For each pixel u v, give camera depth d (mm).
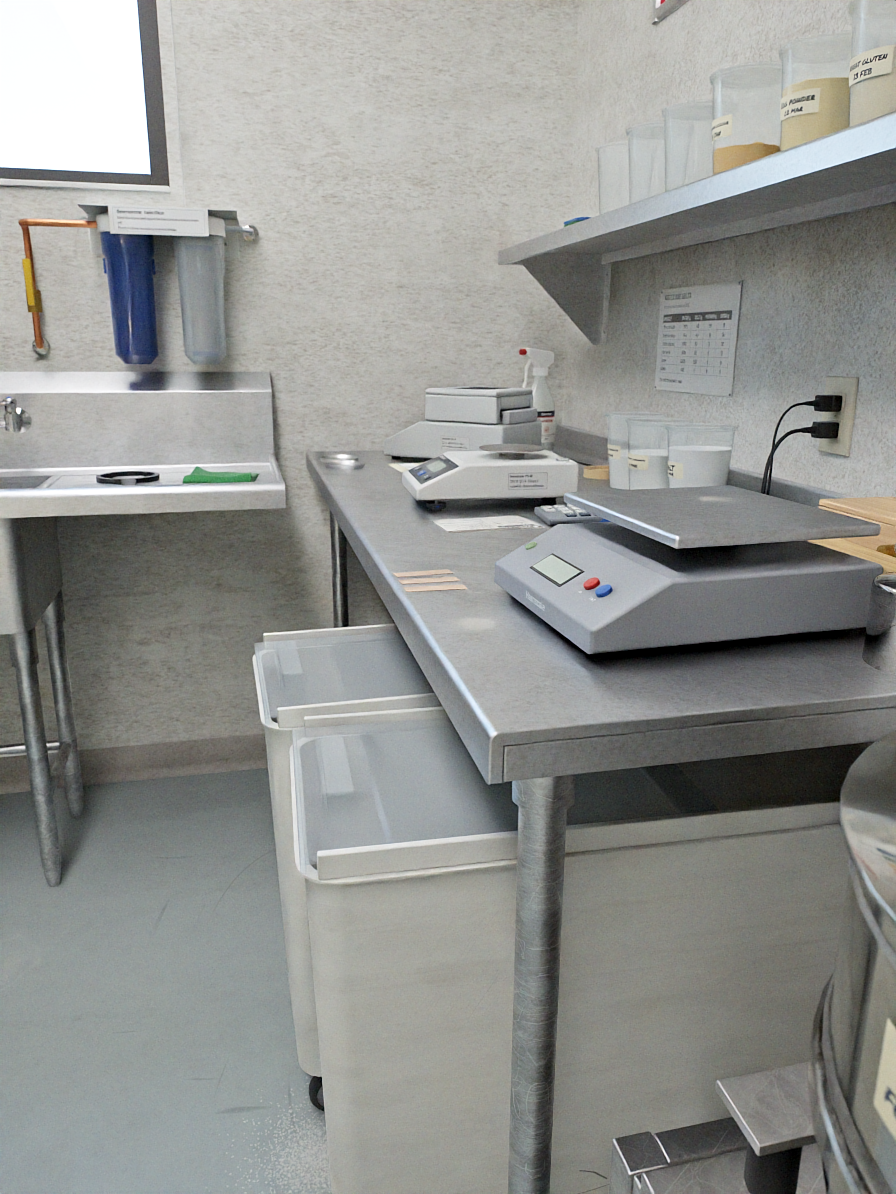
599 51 2078
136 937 1789
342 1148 932
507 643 827
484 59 2166
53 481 1972
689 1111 1009
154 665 2371
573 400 2365
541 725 649
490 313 2331
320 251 2195
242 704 2456
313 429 2304
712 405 1673
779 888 936
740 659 789
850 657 796
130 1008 1598
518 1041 800
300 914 1239
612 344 2100
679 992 952
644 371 1944
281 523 2349
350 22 2078
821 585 816
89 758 2393
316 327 2240
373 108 2138
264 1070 1464
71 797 2209
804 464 1409
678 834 884
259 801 2323
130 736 2407
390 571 1087
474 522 1383
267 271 2179
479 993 899
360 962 859
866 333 1254
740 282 1552
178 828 2191
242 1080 1443
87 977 1675
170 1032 1543
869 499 1061
